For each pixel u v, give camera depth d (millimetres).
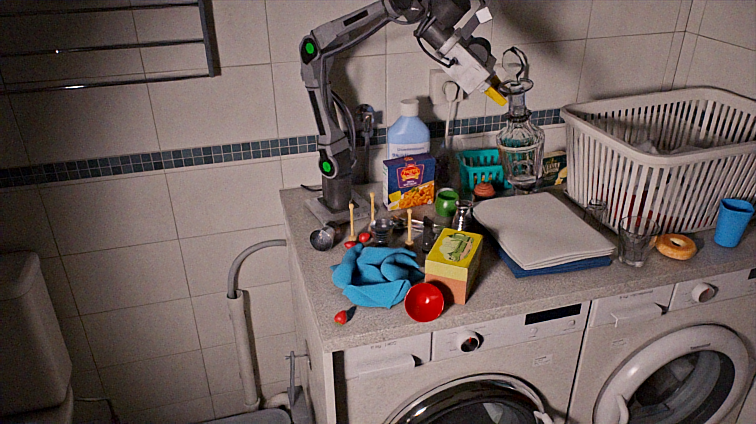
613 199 1455
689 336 1434
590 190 1451
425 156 1495
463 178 1611
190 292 1697
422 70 1577
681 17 1725
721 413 1615
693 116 1765
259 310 1794
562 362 1395
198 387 1868
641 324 1411
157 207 1550
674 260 1301
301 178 1626
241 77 1453
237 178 1574
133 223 1552
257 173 1583
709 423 1625
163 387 1829
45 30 1288
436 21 1111
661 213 1317
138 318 1690
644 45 1735
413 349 1233
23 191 1435
